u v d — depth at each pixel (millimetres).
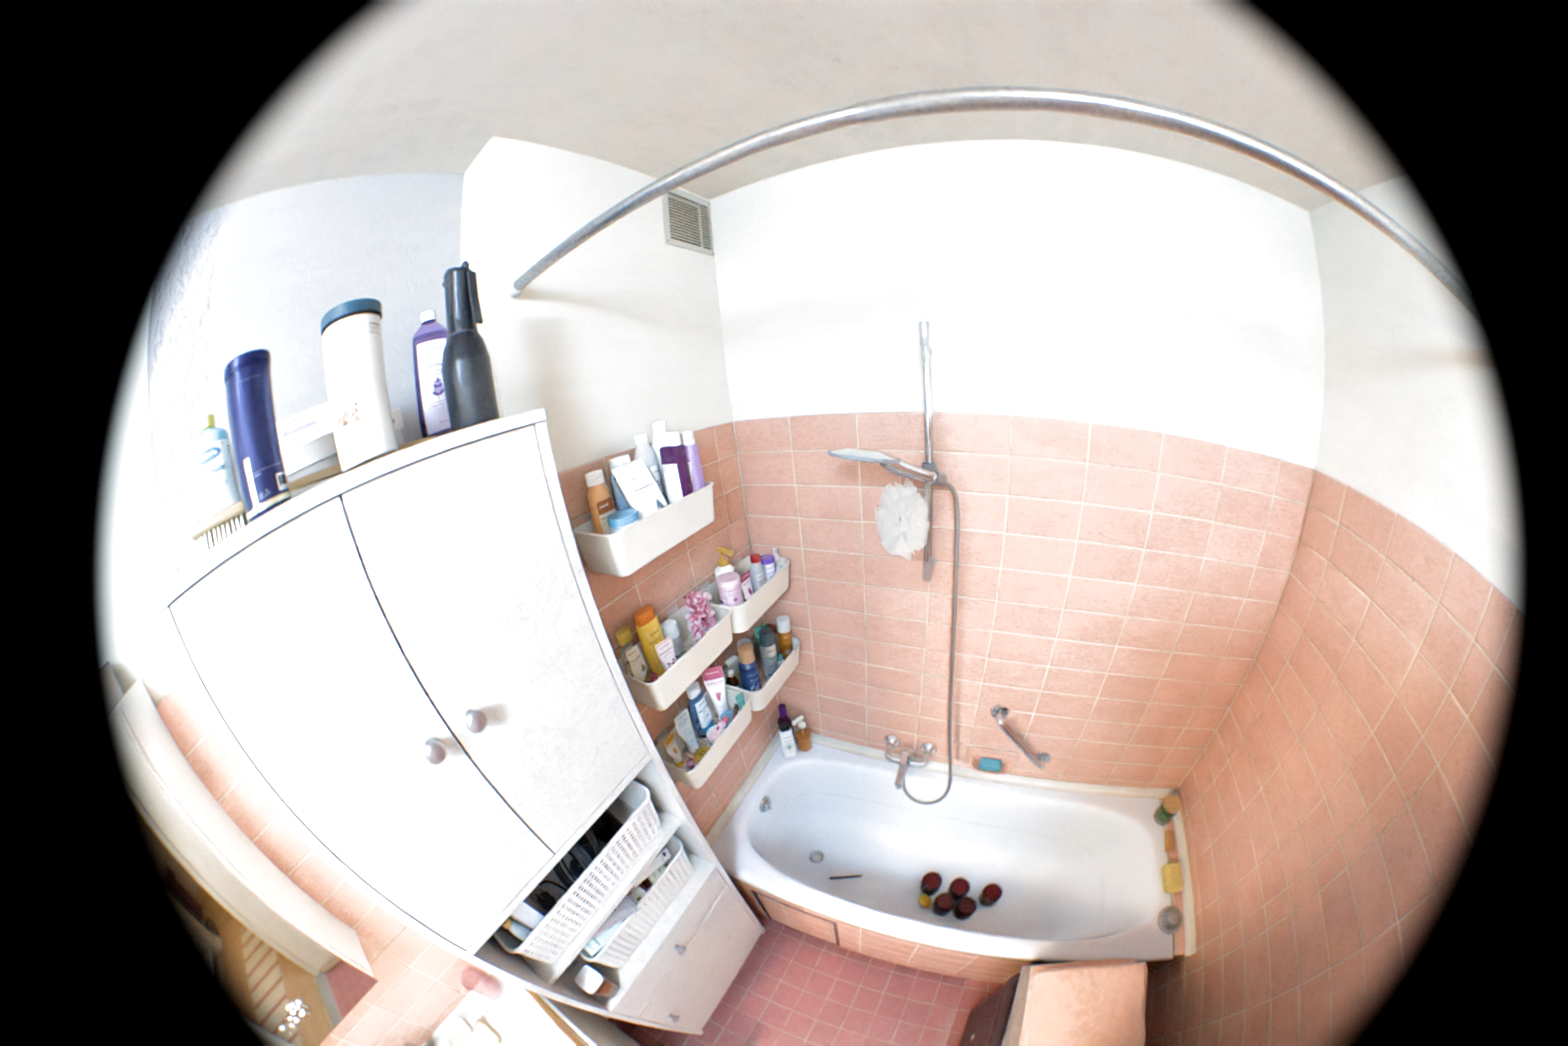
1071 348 724
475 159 319
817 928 1170
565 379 650
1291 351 400
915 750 1471
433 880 281
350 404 213
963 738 1345
